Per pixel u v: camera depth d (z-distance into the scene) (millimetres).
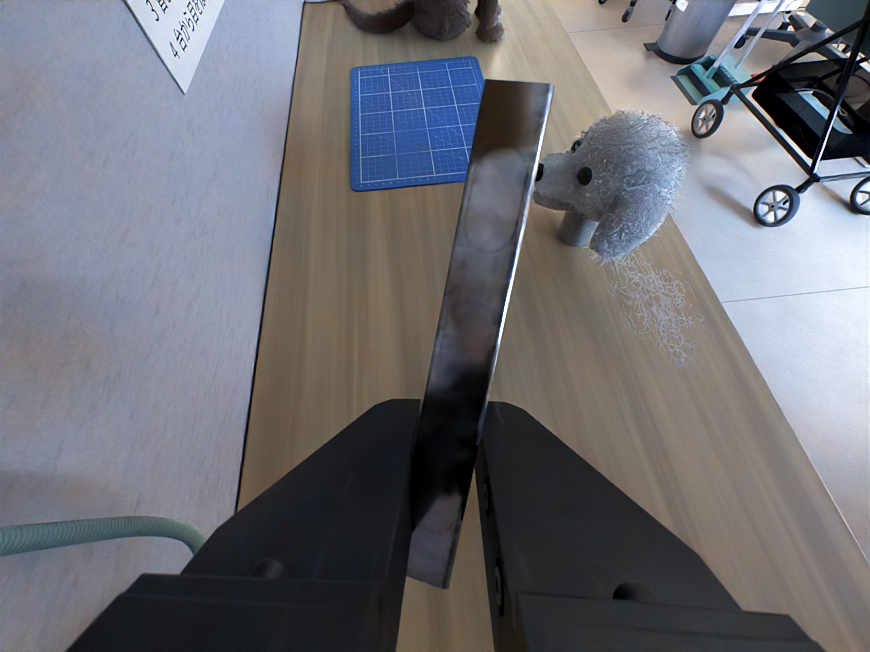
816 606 250
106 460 184
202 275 284
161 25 261
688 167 1463
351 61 604
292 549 60
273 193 451
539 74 567
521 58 591
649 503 283
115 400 193
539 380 333
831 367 1053
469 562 269
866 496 896
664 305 366
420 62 591
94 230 192
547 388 330
